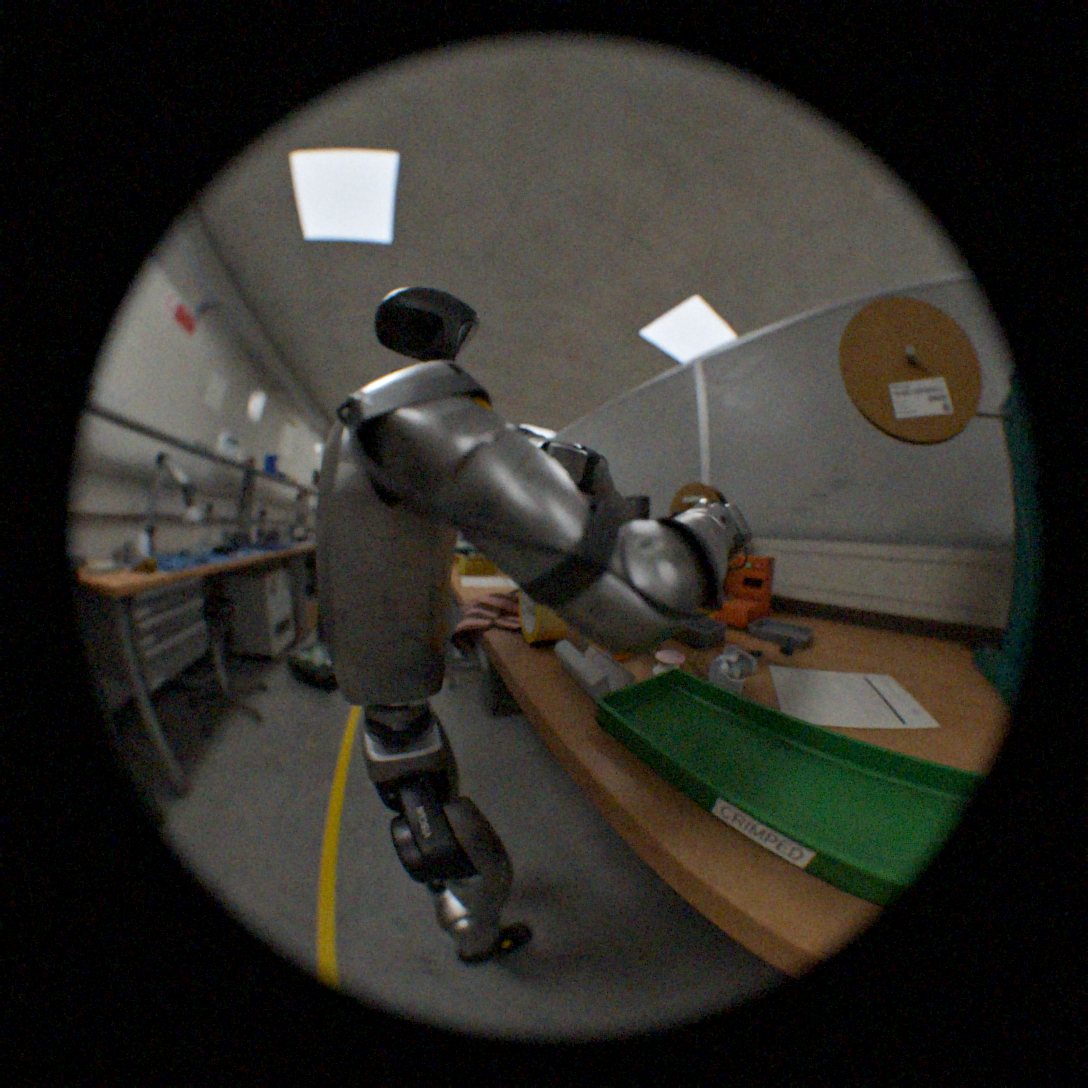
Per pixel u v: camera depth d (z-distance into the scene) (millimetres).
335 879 237
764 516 660
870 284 476
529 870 461
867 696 155
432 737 258
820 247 493
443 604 229
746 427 702
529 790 816
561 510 125
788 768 115
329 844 340
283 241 485
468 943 139
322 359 1731
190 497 539
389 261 951
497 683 1293
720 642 404
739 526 241
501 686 1305
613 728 193
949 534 189
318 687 1116
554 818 683
